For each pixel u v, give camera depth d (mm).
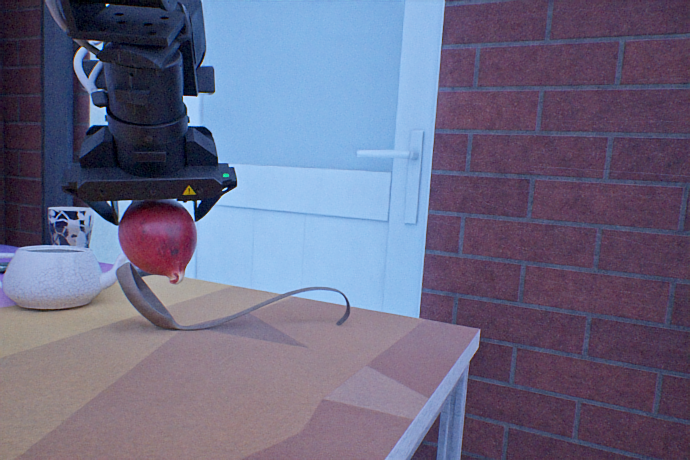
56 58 1206
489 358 923
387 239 1236
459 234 927
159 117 396
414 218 1194
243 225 1413
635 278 818
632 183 809
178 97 402
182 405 451
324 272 1322
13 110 1397
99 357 551
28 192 1398
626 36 797
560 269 862
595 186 831
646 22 785
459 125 912
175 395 470
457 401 740
